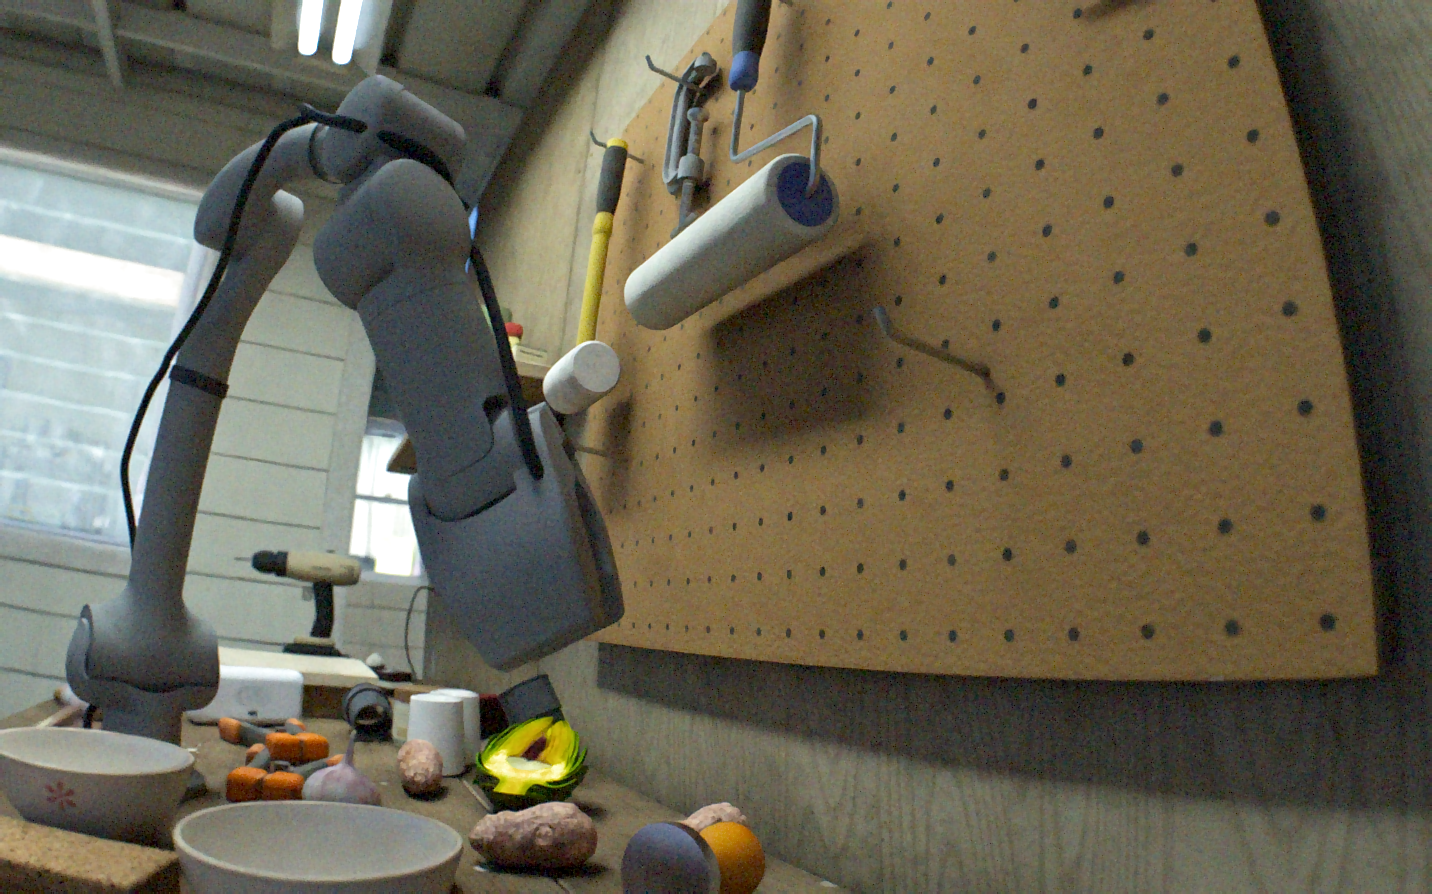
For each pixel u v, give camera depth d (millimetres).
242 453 1764
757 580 553
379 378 4151
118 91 1676
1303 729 265
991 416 399
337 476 1901
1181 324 317
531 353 1093
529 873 438
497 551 366
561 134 1467
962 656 385
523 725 652
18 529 1362
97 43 1592
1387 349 265
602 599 426
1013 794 372
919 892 408
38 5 1316
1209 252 310
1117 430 335
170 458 487
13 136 1467
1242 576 276
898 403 461
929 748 426
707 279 565
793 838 511
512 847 439
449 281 398
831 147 571
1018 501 375
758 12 626
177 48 1561
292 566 1352
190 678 488
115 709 435
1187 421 307
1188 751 303
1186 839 293
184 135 1791
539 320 1319
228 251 468
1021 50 421
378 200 373
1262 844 266
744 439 601
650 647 682
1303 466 264
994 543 382
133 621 456
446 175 425
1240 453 286
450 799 600
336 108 2032
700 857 372
